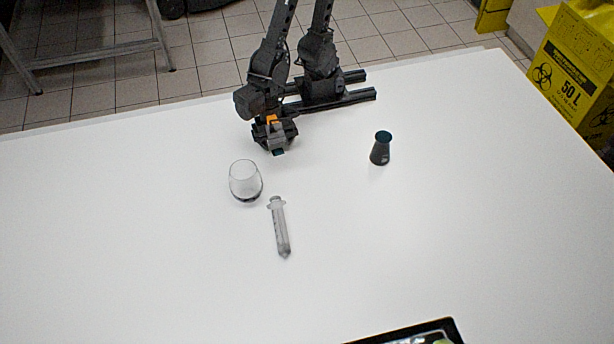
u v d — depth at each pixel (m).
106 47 2.462
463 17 3.022
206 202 1.077
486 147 1.184
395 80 1.356
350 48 2.813
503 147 1.184
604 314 0.901
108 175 1.131
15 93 2.560
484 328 0.885
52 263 0.977
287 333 0.880
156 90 2.571
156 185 1.110
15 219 1.049
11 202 1.080
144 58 2.757
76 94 2.552
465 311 0.906
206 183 1.113
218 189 1.101
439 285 0.942
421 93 1.319
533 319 0.896
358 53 2.780
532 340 0.870
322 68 1.144
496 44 2.831
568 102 2.049
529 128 1.227
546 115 1.259
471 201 1.076
